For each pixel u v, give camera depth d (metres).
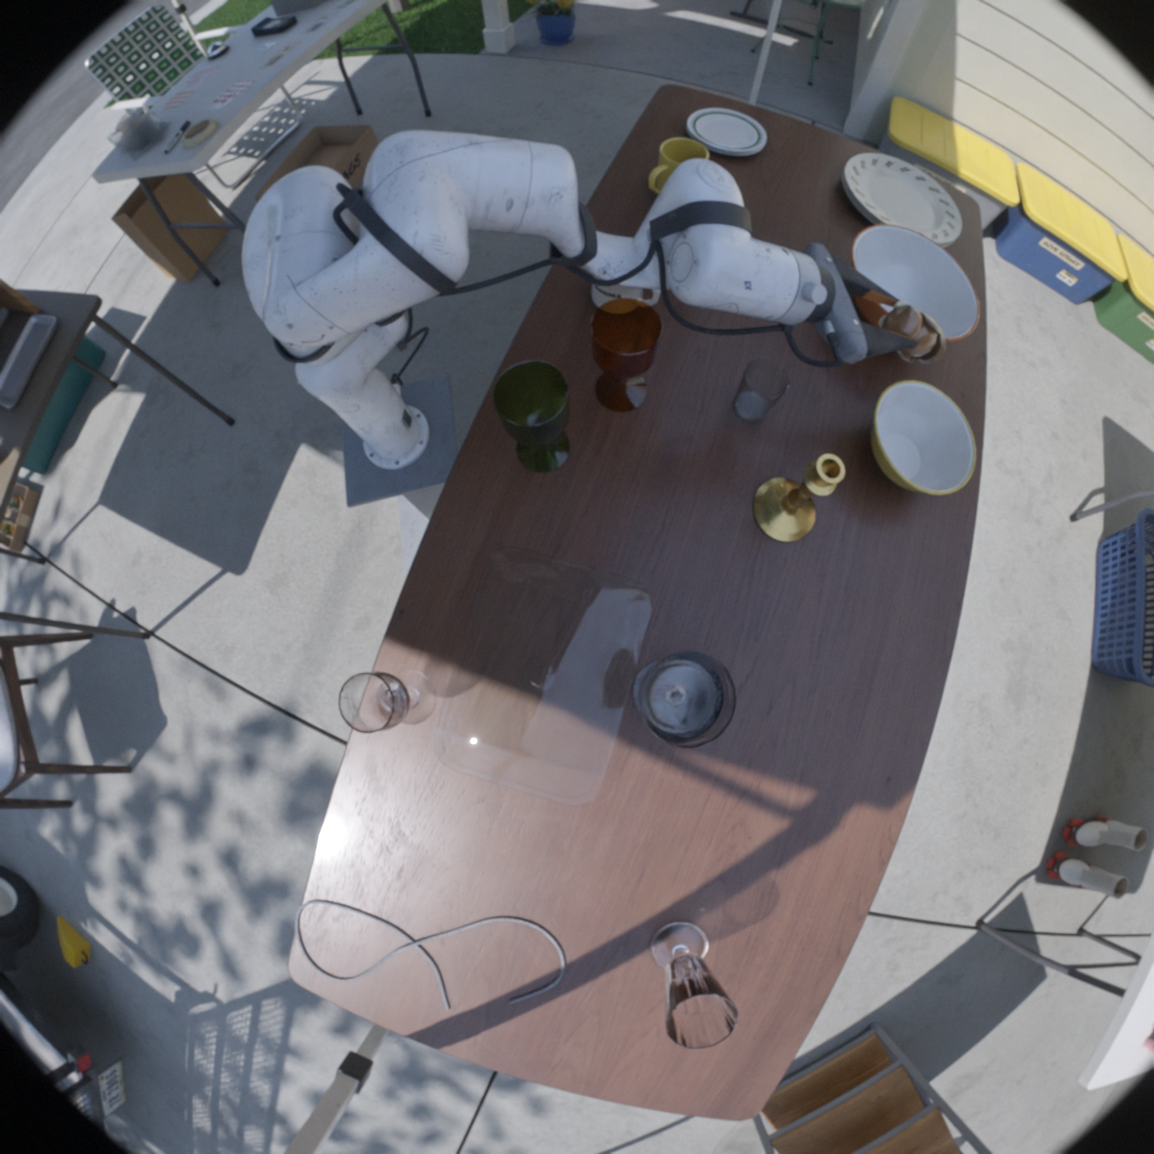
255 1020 1.190
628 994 0.596
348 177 1.643
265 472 1.497
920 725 0.657
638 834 0.636
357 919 0.611
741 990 0.595
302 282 0.339
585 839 0.635
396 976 0.597
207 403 1.373
